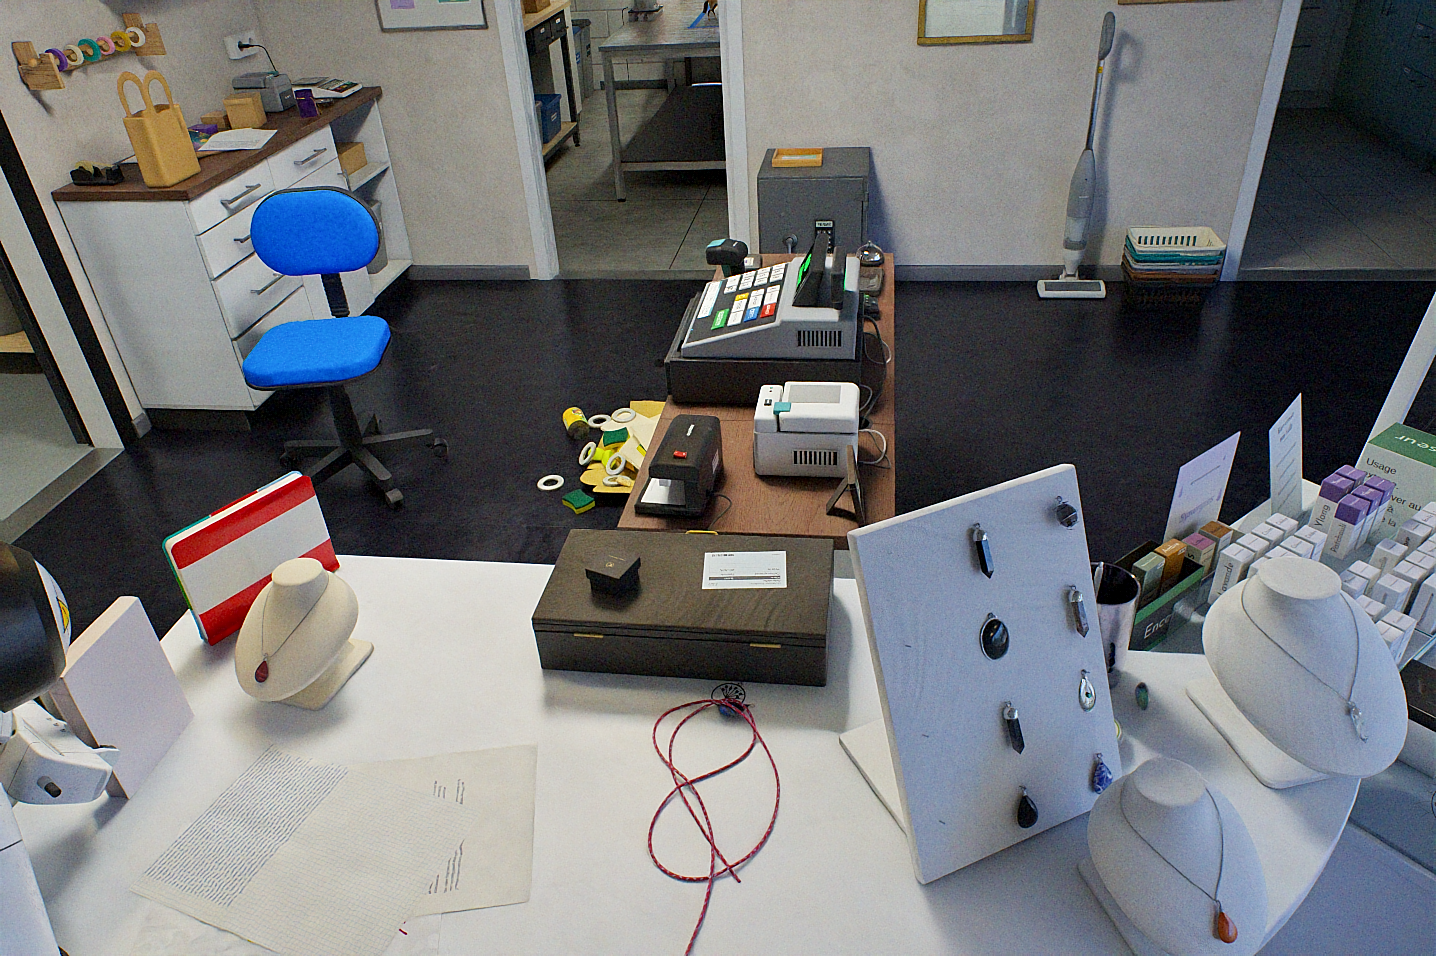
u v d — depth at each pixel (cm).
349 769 115.5
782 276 231.7
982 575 96.7
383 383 401.9
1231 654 105.4
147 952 97.7
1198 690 117.1
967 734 98.0
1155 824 88.8
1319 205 510.8
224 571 133.0
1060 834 103.1
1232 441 148.5
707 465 185.7
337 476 344.2
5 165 314.7
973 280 455.0
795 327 209.2
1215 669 106.2
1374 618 129.0
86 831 110.5
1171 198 424.0
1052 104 410.7
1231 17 384.6
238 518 132.4
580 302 459.9
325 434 369.5
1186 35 390.1
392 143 460.6
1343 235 475.1
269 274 371.6
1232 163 413.0
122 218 333.2
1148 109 406.5
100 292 350.5
